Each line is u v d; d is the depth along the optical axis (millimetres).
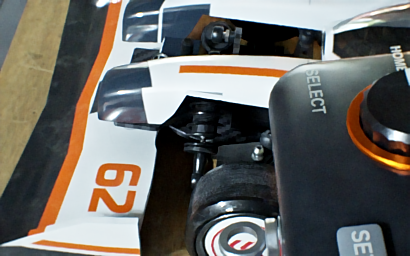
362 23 411
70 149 427
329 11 430
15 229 394
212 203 353
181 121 443
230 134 438
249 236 359
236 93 387
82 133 434
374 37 402
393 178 192
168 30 447
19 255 381
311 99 214
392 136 194
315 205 189
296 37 521
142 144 423
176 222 408
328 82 218
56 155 430
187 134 410
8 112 454
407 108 199
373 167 195
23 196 410
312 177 195
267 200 350
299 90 217
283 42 516
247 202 349
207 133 406
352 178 194
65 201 398
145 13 443
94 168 410
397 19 406
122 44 483
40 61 487
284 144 205
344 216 186
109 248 371
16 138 441
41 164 426
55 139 439
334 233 183
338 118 208
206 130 408
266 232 209
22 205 405
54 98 463
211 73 391
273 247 209
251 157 378
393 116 198
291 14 433
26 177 419
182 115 432
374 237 178
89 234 367
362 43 402
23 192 412
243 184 355
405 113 198
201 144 405
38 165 425
